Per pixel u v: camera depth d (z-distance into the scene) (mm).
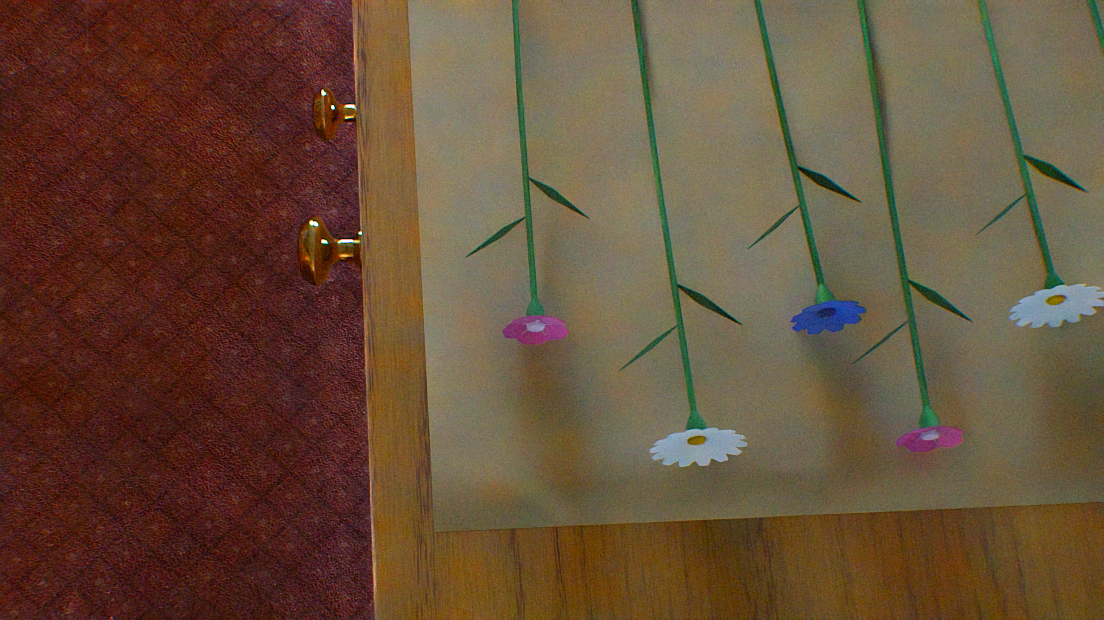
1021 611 674
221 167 1723
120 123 1737
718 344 712
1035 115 758
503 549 676
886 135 751
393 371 703
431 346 707
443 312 713
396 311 713
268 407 1629
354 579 1570
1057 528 688
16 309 1657
